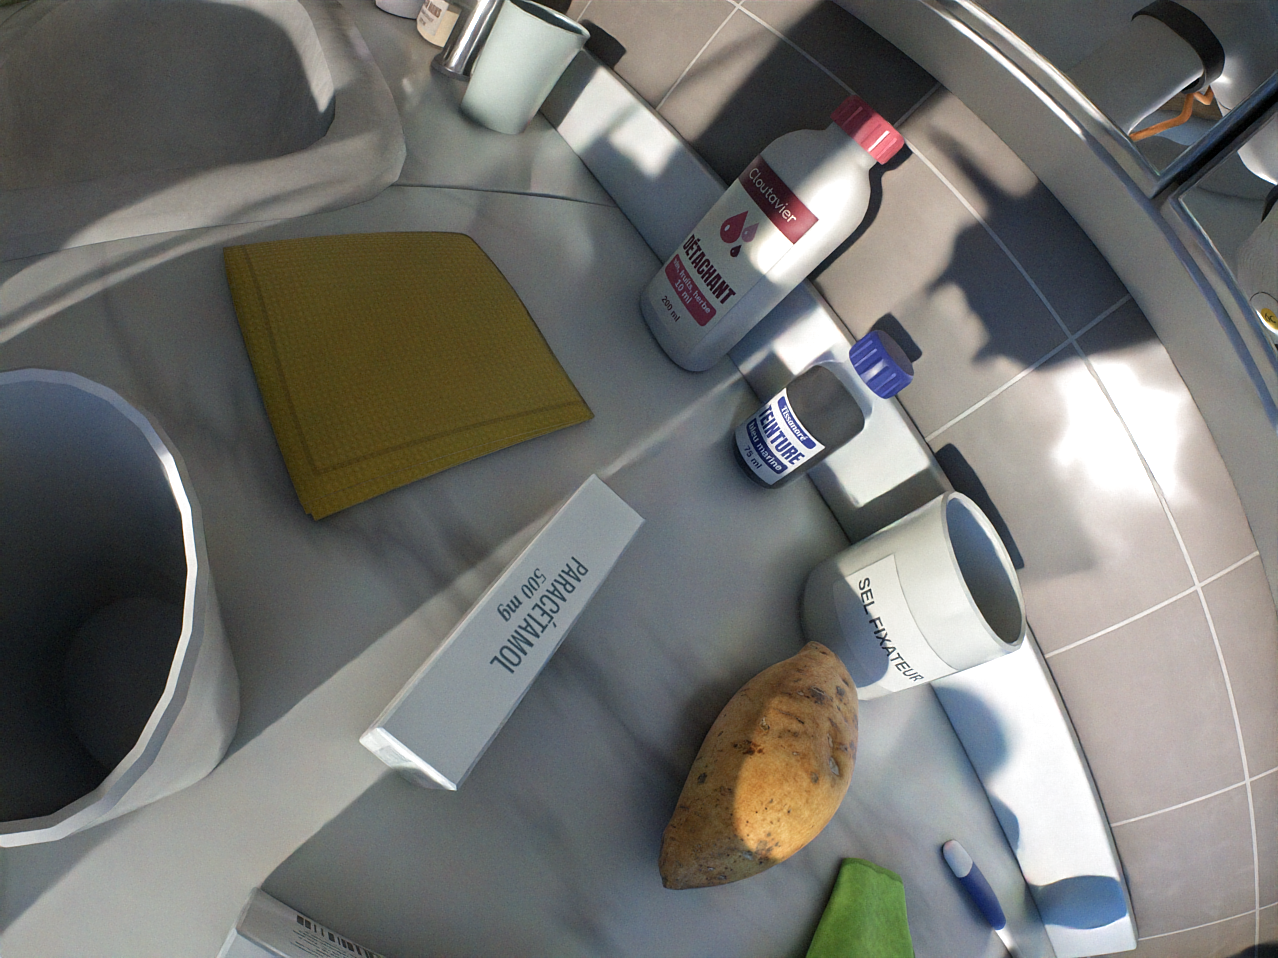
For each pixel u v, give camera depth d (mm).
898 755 243
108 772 74
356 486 159
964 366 254
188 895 76
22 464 52
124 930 59
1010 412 242
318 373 165
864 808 213
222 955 52
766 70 274
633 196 351
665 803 167
